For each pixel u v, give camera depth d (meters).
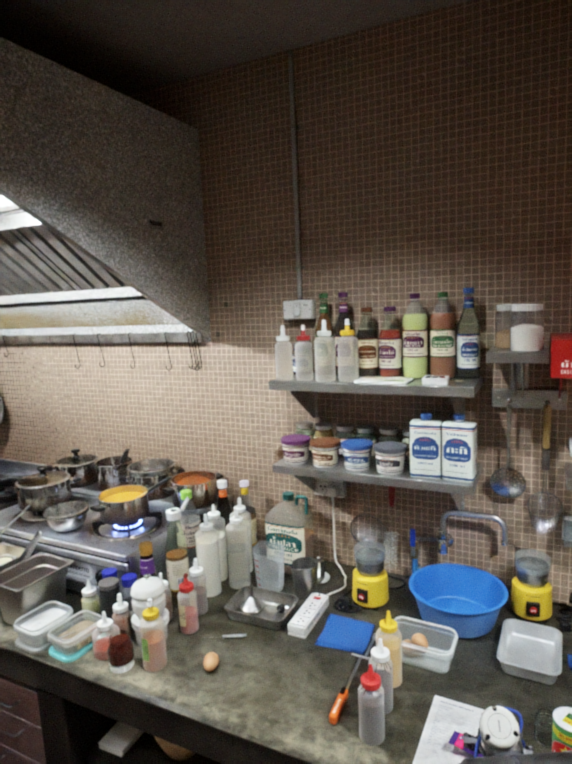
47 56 1.830
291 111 1.873
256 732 1.266
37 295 2.442
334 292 1.924
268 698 1.375
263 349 2.088
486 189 1.653
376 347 1.808
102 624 1.565
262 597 1.825
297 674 1.460
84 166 1.568
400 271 1.808
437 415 1.825
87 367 2.524
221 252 2.107
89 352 2.504
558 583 1.731
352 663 1.495
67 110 1.507
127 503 1.915
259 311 2.071
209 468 2.292
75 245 1.567
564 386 1.639
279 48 1.850
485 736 0.876
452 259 1.729
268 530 2.014
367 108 1.776
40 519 2.090
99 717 1.728
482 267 1.692
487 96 1.614
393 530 1.959
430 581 1.794
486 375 1.735
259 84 1.932
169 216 1.929
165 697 1.393
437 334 1.687
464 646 1.546
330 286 1.927
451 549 1.873
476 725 1.253
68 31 1.674
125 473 2.342
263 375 2.105
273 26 1.701
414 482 1.648
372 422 1.933
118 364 2.434
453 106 1.659
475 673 1.432
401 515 1.937
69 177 1.520
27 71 1.387
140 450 2.453
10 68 1.343
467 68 1.626
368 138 1.789
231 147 2.020
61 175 1.495
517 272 1.650
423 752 1.185
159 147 1.869
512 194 1.624
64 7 1.540
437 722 1.267
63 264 2.160
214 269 2.133
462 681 1.405
